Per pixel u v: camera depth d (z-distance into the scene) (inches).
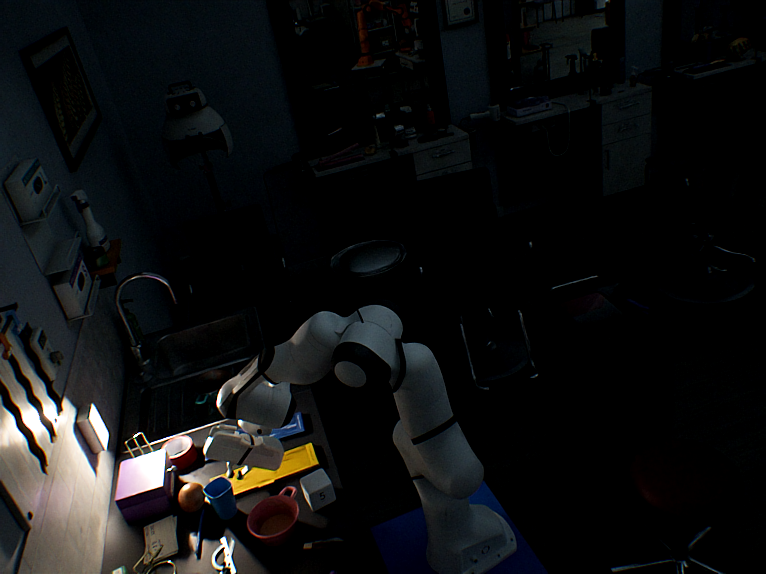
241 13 160.13
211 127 140.03
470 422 125.06
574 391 94.79
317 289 183.75
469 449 54.45
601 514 102.23
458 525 58.79
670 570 89.20
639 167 196.78
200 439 78.50
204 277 185.84
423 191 137.17
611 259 171.03
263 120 172.38
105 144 132.93
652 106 205.43
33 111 88.51
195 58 161.35
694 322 140.81
